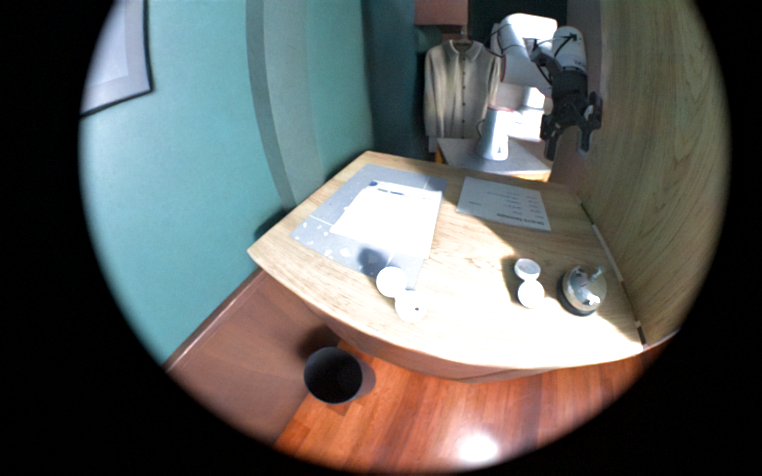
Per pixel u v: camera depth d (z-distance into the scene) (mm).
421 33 1243
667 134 118
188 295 154
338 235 307
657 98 132
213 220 234
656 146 141
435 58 1151
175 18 115
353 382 495
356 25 554
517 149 873
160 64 119
